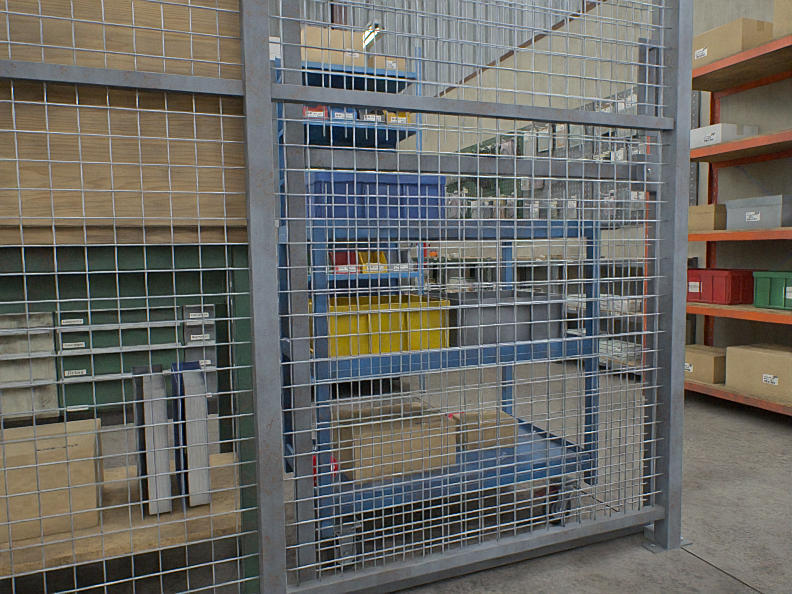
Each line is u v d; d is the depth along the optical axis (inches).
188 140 44.21
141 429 63.64
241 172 46.91
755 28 108.03
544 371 158.97
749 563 61.19
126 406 114.66
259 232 45.75
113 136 42.36
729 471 86.26
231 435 72.46
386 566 52.95
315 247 55.45
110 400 113.08
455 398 131.49
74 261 44.90
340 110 135.92
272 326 46.62
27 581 60.02
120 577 60.48
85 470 52.28
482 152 225.22
